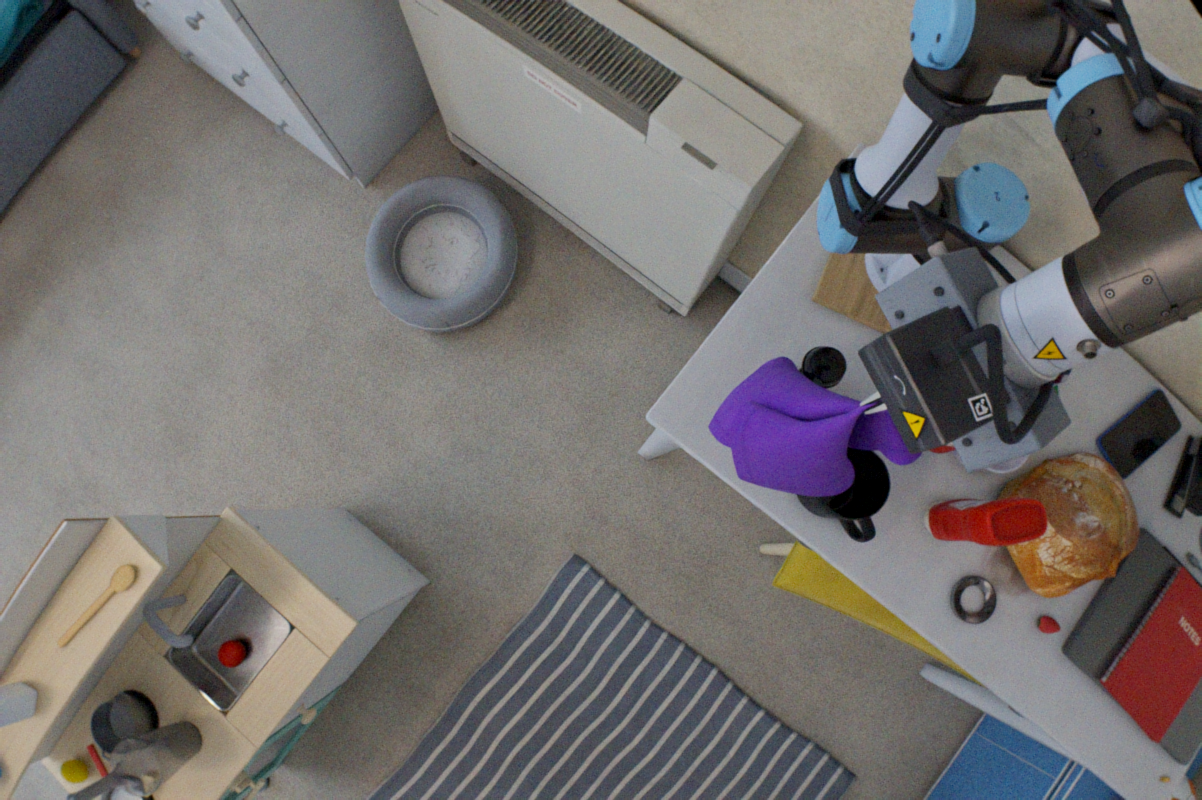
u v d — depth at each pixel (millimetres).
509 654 1482
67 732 954
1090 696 772
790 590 1018
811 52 830
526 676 1477
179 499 1543
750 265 1481
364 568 1263
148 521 795
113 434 1567
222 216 1655
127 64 1733
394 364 1594
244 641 1044
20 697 670
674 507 1542
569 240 1642
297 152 1681
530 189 1549
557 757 1451
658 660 1480
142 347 1601
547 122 1177
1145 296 290
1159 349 808
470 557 1524
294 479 1551
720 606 1508
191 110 1705
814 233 865
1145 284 288
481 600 1510
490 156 1538
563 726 1461
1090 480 730
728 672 1485
